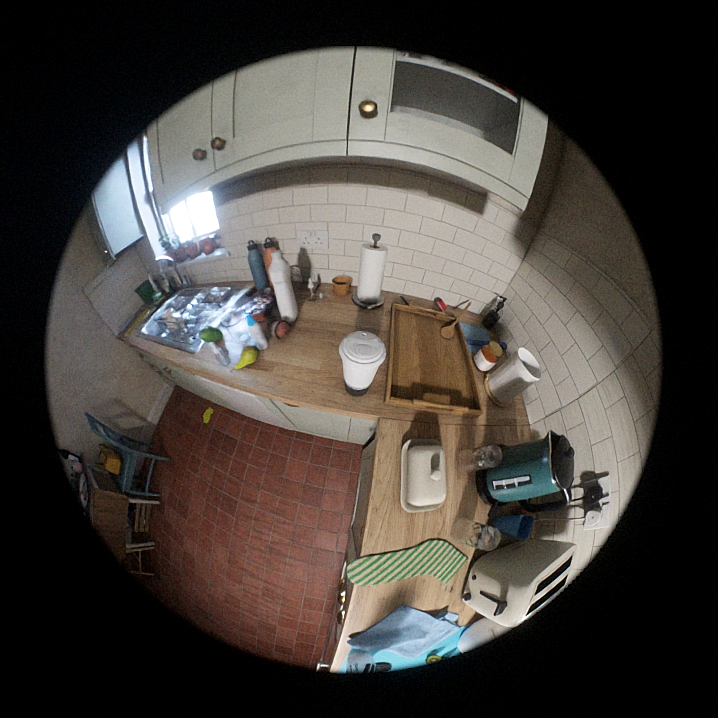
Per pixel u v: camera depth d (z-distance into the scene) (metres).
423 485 0.264
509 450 0.264
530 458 0.189
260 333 0.466
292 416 0.761
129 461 0.395
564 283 0.255
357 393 0.421
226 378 0.438
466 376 0.489
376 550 0.216
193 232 0.628
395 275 0.700
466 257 0.547
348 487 0.979
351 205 0.482
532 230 0.328
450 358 0.530
